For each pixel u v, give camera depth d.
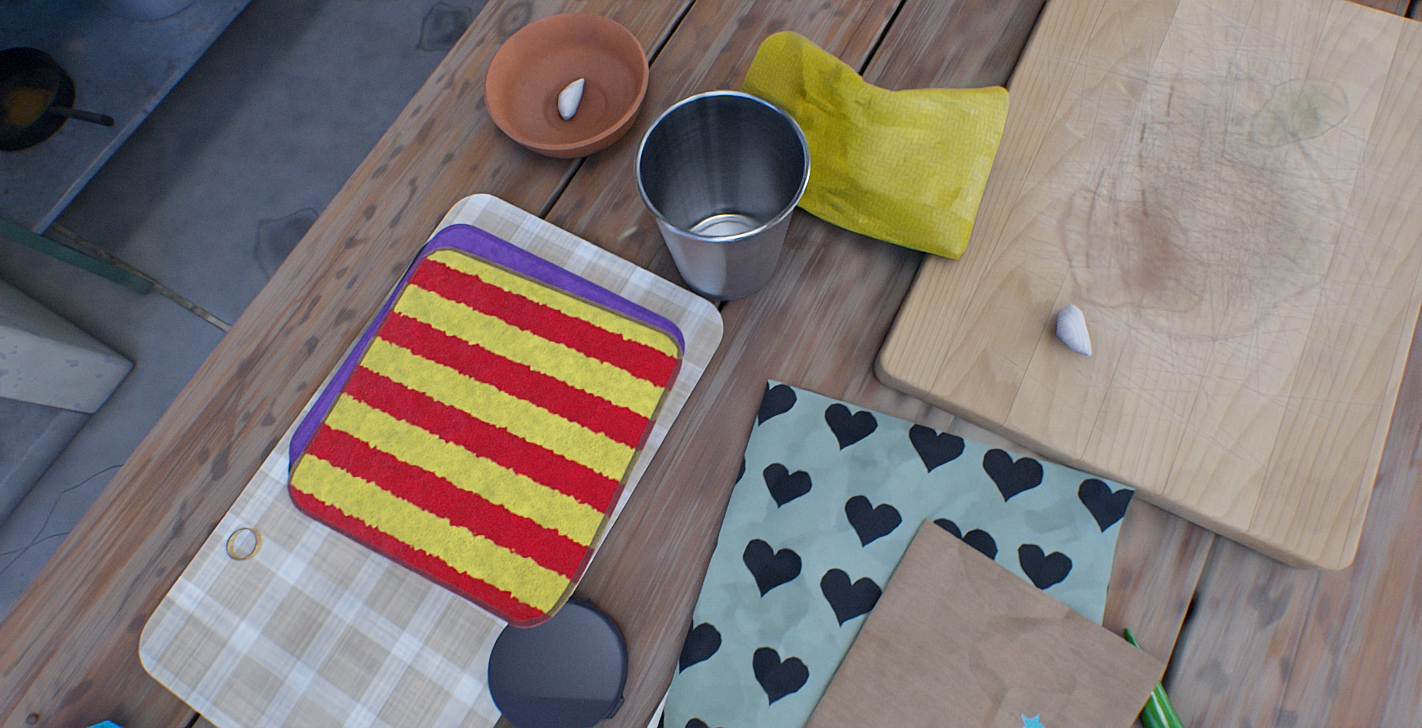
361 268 0.396
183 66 1.252
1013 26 0.412
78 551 0.357
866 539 0.326
